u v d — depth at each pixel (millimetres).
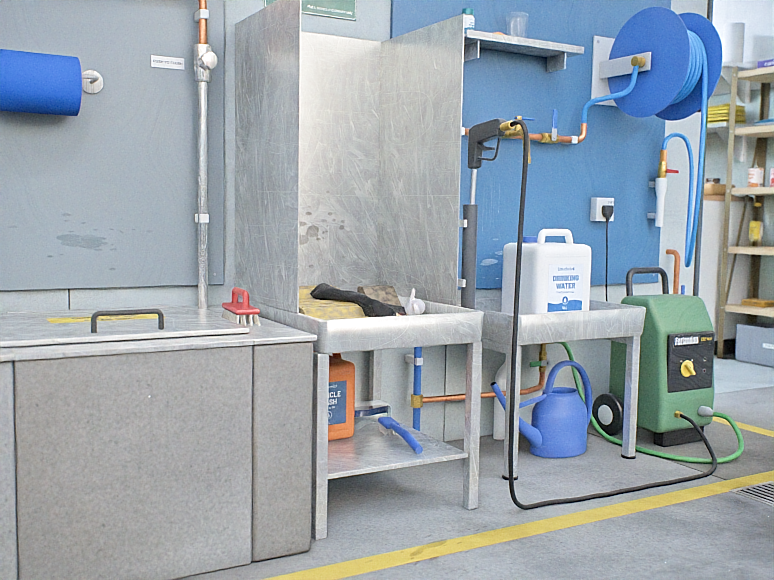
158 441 1700
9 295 2128
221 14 2318
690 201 3164
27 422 1573
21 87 1943
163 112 2263
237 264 2392
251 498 1814
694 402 2840
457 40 2212
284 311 2095
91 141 2178
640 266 3199
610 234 3109
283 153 2072
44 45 2104
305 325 1986
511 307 2679
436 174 2319
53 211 2147
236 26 2345
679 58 2715
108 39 2178
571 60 2946
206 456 1753
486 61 2769
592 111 3014
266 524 1835
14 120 2084
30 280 2134
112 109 2197
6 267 2104
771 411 3365
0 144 2073
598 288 3124
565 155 2970
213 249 2364
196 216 2314
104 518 1660
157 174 2269
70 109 2027
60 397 1599
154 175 2266
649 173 3181
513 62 2823
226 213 2391
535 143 2899
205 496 1760
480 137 2164
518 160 2869
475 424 2169
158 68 2247
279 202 2104
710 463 2627
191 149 2309
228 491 1784
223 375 1756
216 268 2373
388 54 2533
